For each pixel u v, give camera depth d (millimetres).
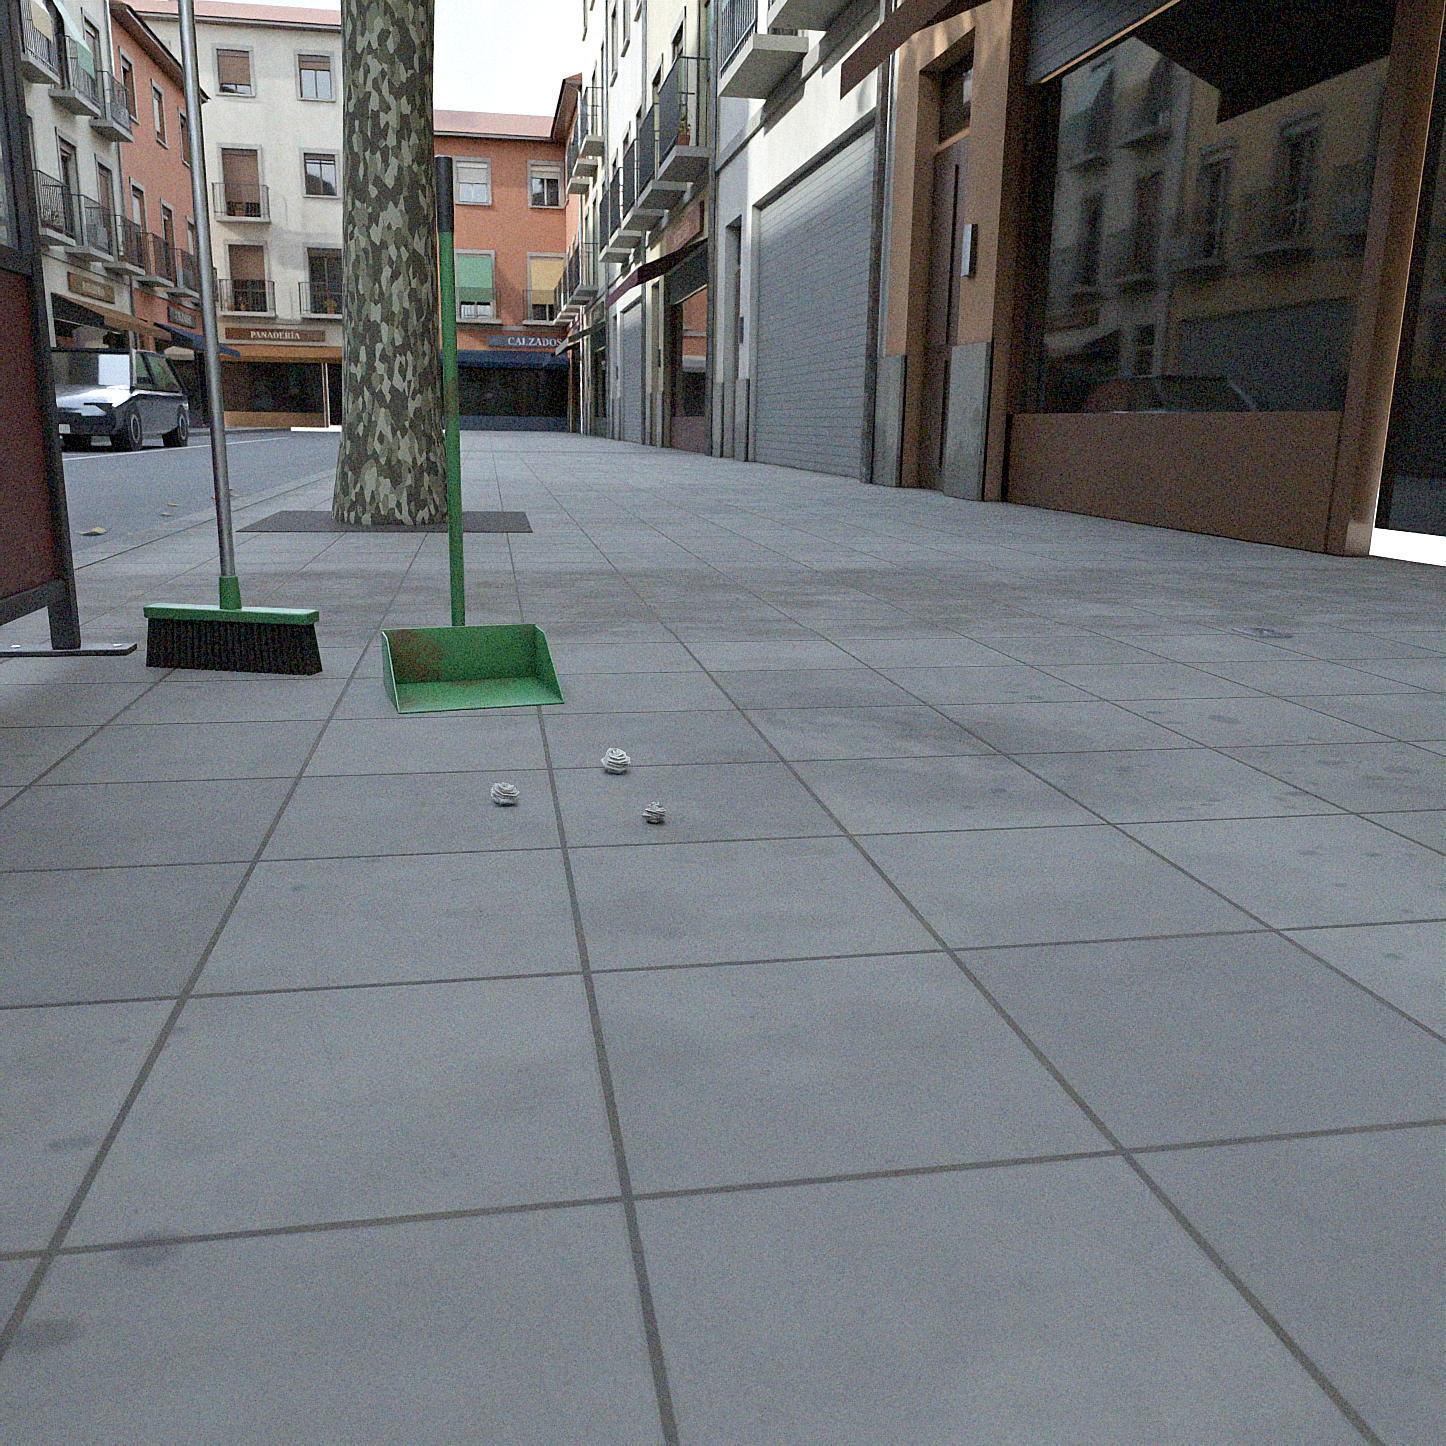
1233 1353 593
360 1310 612
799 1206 699
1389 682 2200
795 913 1117
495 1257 652
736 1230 677
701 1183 718
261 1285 628
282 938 1045
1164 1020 926
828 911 1123
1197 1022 924
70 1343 587
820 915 1113
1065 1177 730
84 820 1337
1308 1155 757
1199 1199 711
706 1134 768
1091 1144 764
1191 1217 695
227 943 1033
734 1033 895
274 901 1124
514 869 1214
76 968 982
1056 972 1005
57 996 934
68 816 1349
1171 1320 614
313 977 973
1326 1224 691
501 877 1192
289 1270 639
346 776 1517
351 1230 672
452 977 977
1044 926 1097
